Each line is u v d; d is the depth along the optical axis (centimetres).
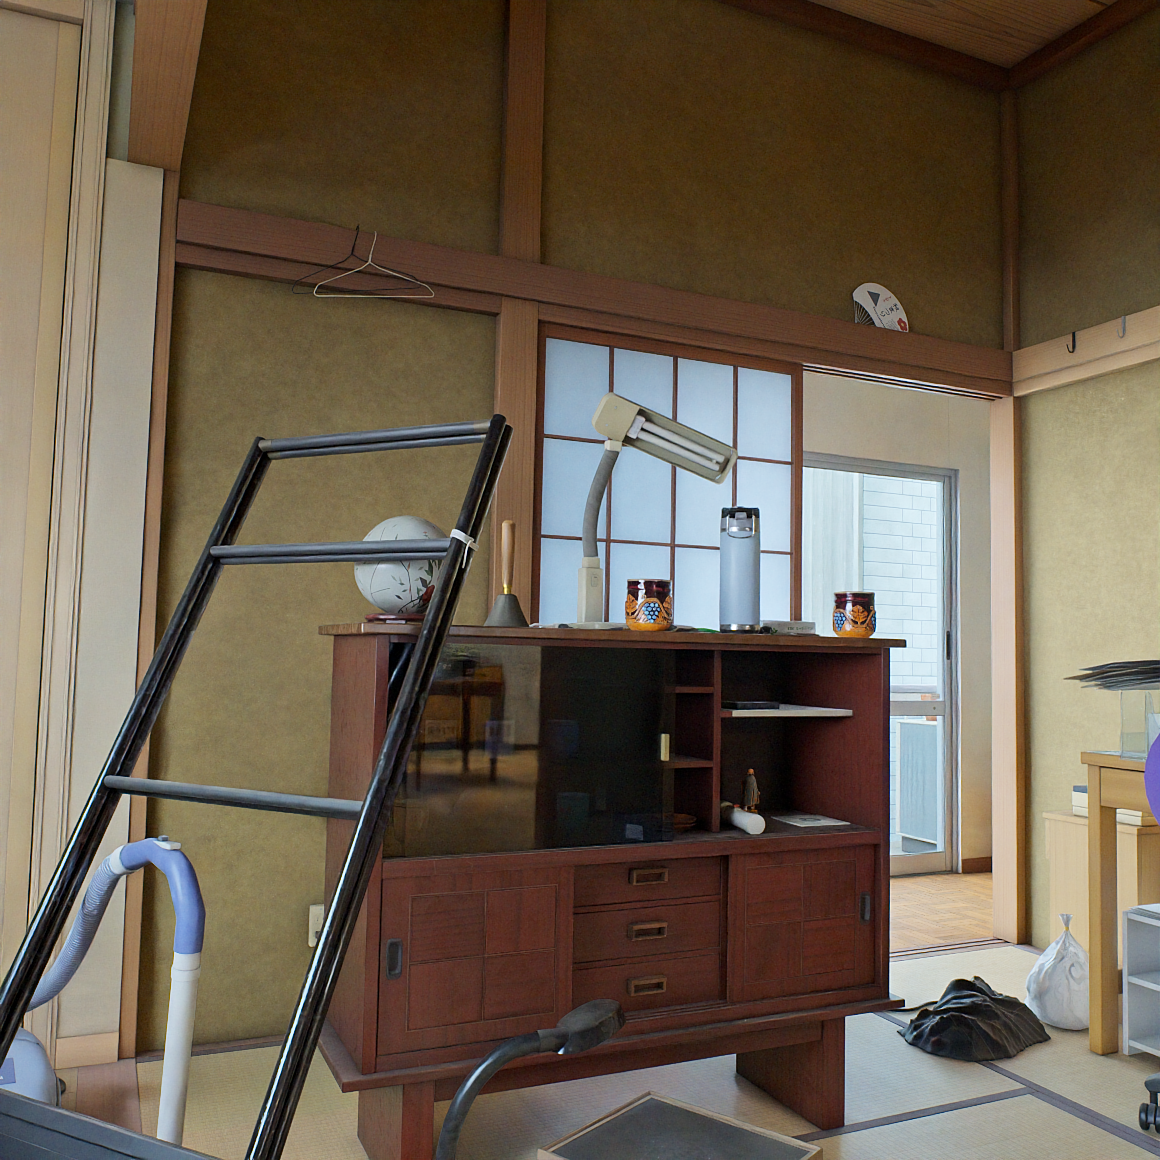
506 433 190.0
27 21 235.5
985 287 356.2
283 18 262.3
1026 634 347.9
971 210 355.7
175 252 245.1
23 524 229.6
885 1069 234.6
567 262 291.2
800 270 324.2
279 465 255.6
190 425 247.6
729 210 314.6
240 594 250.1
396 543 181.5
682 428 222.8
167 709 241.9
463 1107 147.1
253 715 249.7
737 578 205.0
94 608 232.8
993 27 335.5
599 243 295.7
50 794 226.5
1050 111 349.0
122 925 231.3
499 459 187.4
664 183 305.7
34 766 227.3
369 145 269.6
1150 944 250.0
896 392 454.0
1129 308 318.1
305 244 255.8
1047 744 337.9
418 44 276.8
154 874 238.7
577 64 296.1
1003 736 349.8
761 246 318.7
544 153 290.2
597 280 288.5
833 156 332.3
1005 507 354.0
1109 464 322.0
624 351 297.4
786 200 323.6
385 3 273.6
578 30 296.9
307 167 262.7
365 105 269.8
